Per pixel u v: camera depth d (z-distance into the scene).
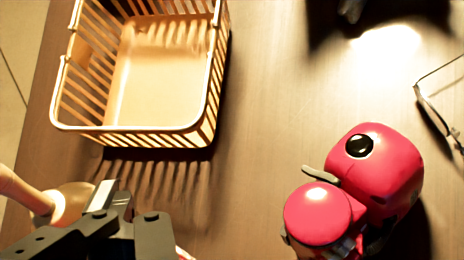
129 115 0.696
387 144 0.533
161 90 0.697
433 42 0.645
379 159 0.529
